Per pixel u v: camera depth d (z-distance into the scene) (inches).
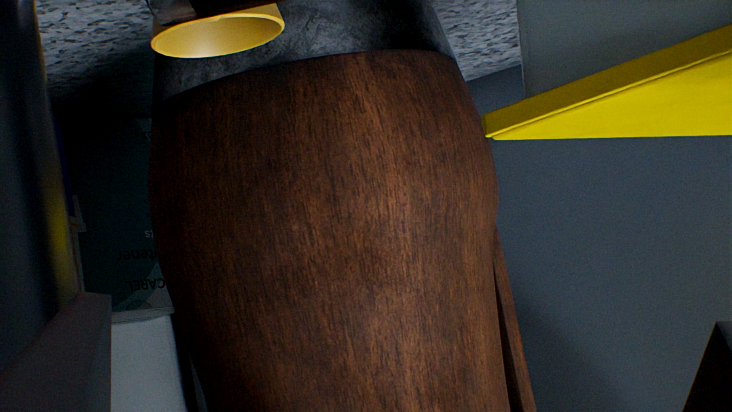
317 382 23.46
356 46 24.05
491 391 24.48
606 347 31.19
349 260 23.39
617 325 31.06
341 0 24.29
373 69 24.01
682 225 30.33
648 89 21.38
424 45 24.77
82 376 2.94
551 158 31.84
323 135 23.51
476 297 24.46
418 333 23.65
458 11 26.82
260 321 23.61
